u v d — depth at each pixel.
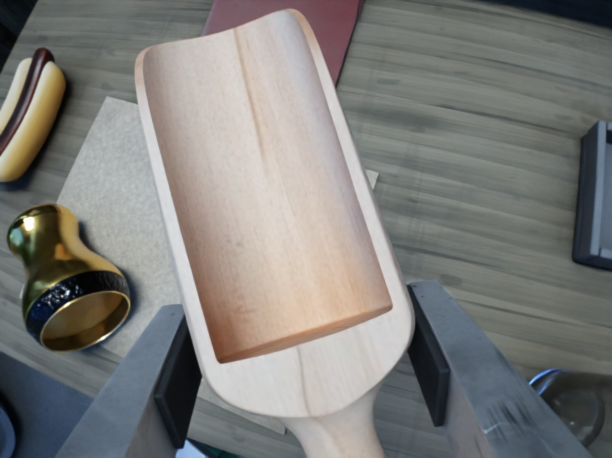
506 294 0.305
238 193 0.123
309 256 0.119
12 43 0.741
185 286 0.083
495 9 0.364
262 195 0.124
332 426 0.080
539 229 0.312
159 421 0.074
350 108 0.359
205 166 0.120
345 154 0.091
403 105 0.353
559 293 0.299
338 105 0.096
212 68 0.133
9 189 0.395
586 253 0.277
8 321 0.359
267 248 0.120
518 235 0.314
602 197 0.278
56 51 0.432
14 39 0.741
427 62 0.360
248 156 0.127
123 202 0.365
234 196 0.122
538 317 0.297
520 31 0.355
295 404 0.078
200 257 0.106
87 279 0.277
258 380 0.079
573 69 0.339
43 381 1.222
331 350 0.081
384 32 0.373
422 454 0.286
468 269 0.313
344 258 0.114
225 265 0.113
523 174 0.324
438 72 0.356
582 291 0.296
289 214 0.123
